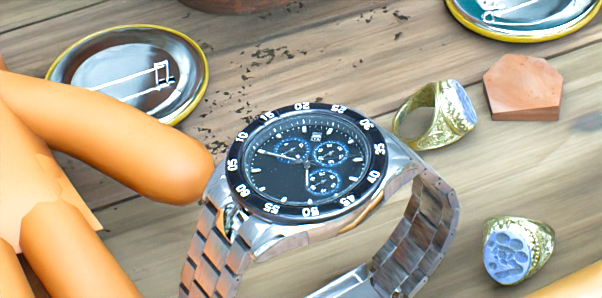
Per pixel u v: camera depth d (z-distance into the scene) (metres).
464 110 0.464
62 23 0.539
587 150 0.468
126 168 0.426
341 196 0.363
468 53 0.509
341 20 0.528
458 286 0.429
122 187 0.472
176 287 0.438
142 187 0.424
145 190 0.424
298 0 0.538
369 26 0.524
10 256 0.403
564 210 0.449
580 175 0.460
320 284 0.434
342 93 0.498
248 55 0.517
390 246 0.427
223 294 0.369
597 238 0.439
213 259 0.373
